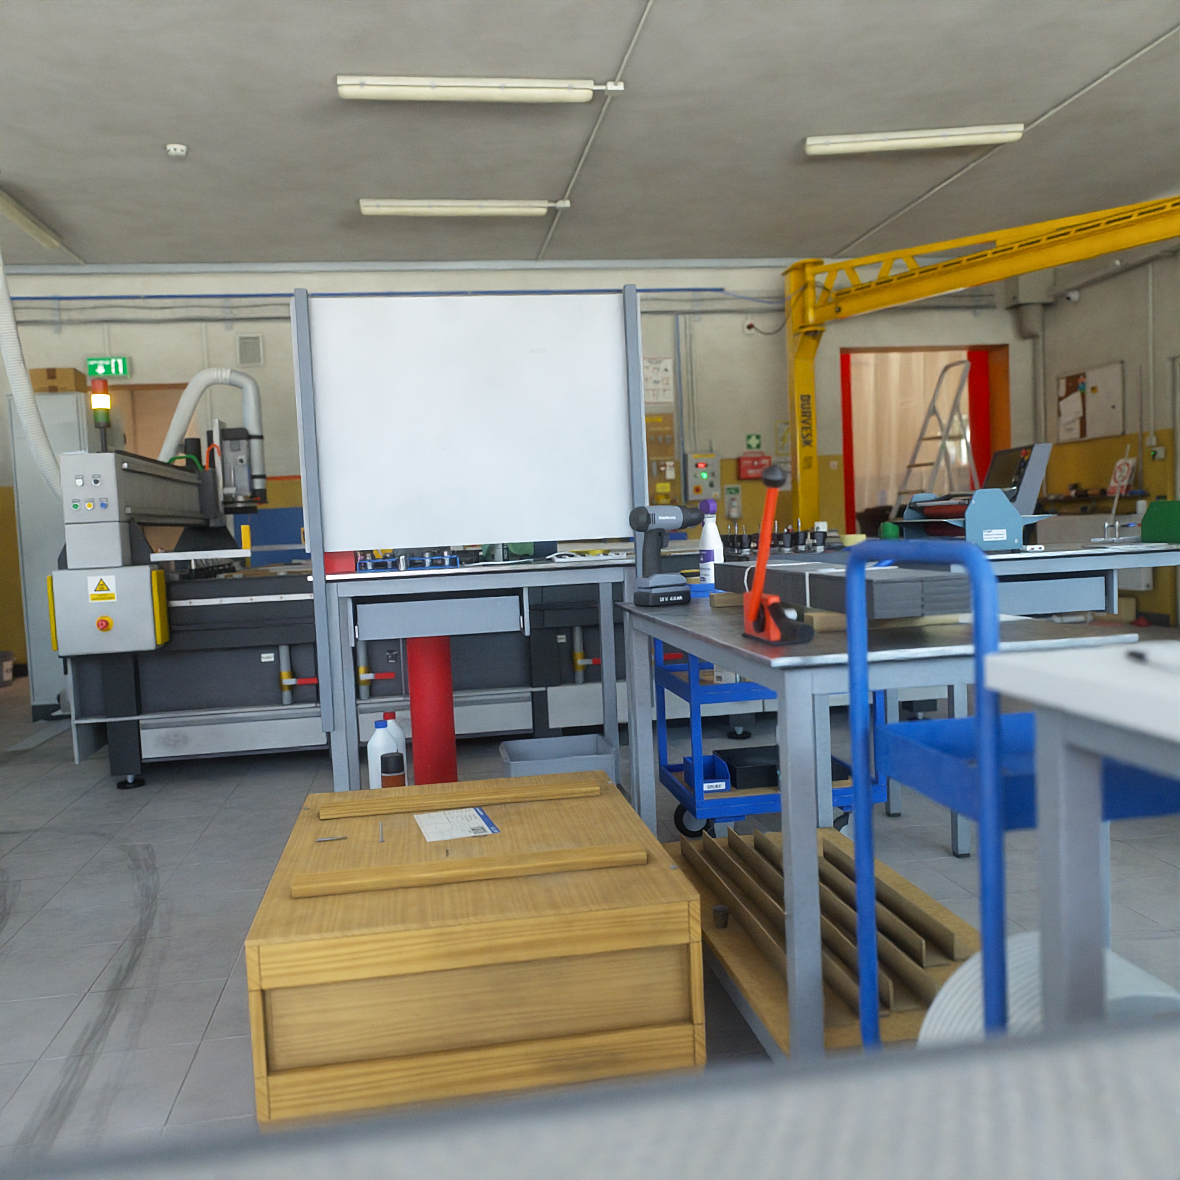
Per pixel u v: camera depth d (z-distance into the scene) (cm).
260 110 551.3
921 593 164.5
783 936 200.2
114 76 503.4
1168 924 246.8
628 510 281.6
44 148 589.4
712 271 917.9
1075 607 308.3
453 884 182.6
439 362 271.8
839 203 766.0
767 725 503.8
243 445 575.2
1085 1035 51.0
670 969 174.1
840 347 939.7
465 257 867.7
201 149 602.0
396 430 271.1
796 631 148.6
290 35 470.7
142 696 440.5
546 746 323.8
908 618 178.0
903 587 164.0
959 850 299.7
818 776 267.5
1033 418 972.0
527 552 311.1
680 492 924.0
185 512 512.5
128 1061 204.8
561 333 276.3
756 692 292.0
